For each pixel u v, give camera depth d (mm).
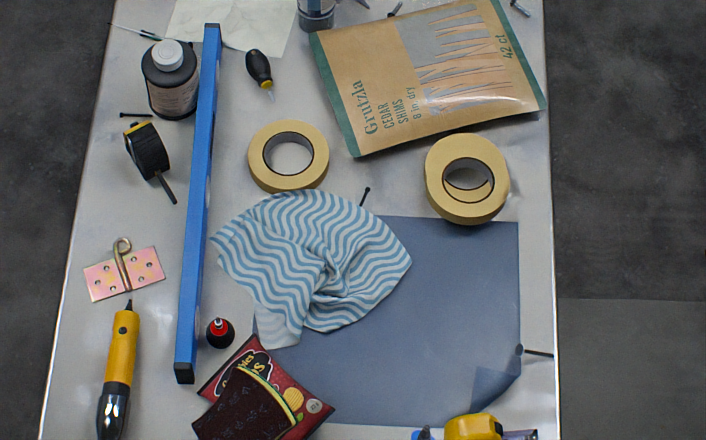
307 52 2046
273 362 1711
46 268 2835
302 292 1773
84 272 1826
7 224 2893
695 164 2980
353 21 2081
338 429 1711
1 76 3110
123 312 1751
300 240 1844
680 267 2838
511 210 1897
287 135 1938
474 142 1930
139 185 1908
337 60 1986
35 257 2849
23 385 2688
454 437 1639
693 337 2748
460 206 1840
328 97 1999
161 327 1786
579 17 3206
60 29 3185
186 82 1903
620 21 3200
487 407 1731
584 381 2696
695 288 2810
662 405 2667
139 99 1991
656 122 3041
